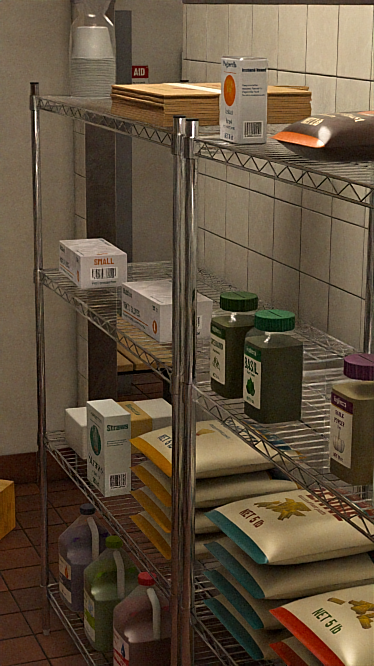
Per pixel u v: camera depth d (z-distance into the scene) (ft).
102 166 15.499
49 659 12.213
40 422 12.093
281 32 10.045
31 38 15.331
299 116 8.857
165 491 9.250
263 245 10.702
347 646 6.874
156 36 22.649
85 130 15.321
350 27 9.001
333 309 9.599
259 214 10.727
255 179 10.744
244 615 7.894
